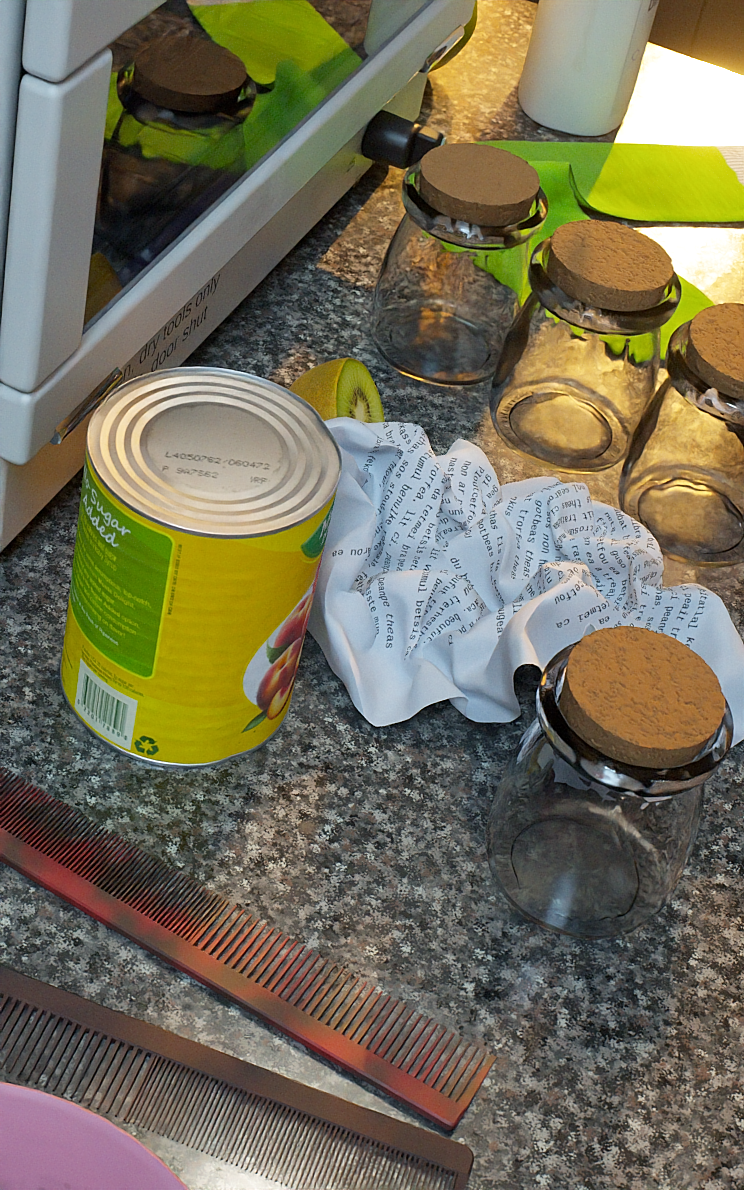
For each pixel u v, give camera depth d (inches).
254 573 23.43
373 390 30.16
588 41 37.09
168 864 24.16
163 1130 21.35
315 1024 22.42
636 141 38.46
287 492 23.66
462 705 26.06
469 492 28.69
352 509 27.06
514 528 28.30
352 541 26.91
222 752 25.35
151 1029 22.16
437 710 26.53
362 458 28.65
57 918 23.40
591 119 38.03
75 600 25.10
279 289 33.57
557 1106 22.00
